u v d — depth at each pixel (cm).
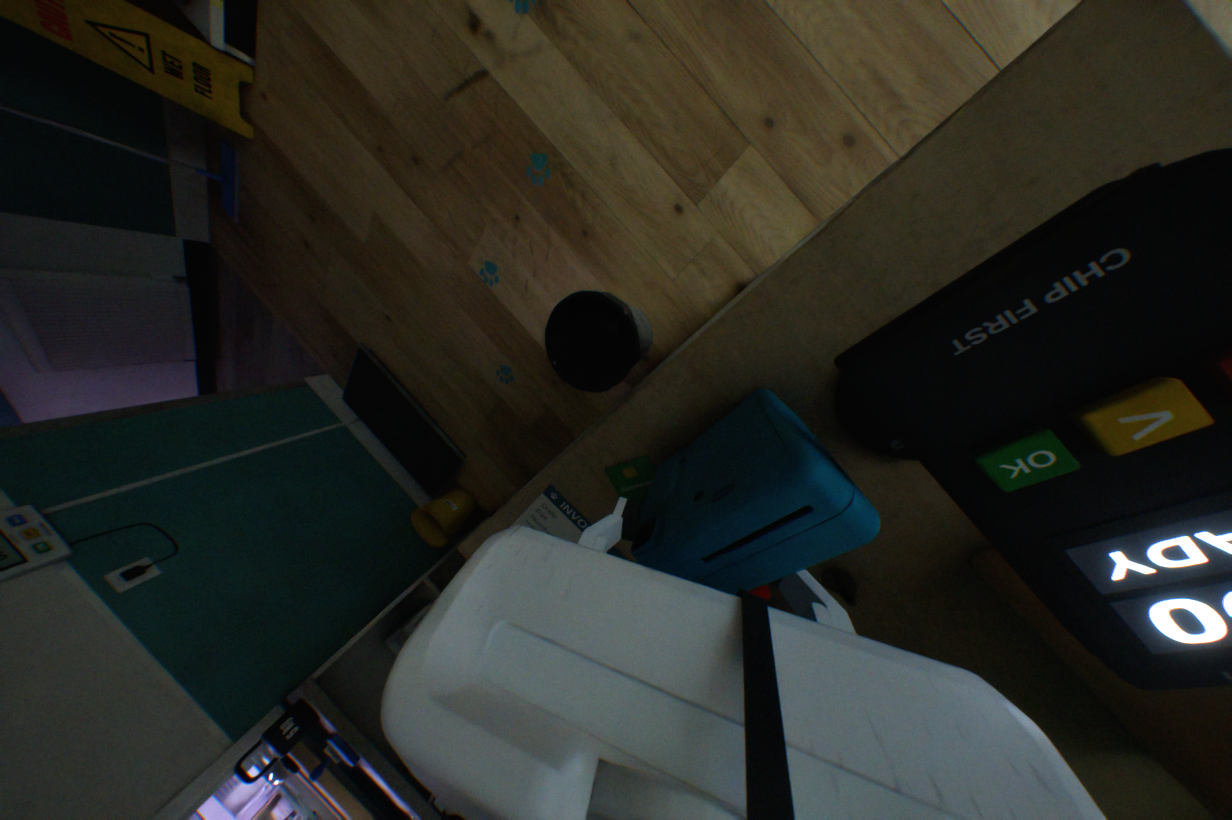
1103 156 12.8
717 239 81.4
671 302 91.4
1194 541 8.2
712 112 72.8
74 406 189.7
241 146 137.1
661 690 8.2
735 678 8.4
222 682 93.9
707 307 88.2
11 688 73.3
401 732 6.5
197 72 112.2
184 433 121.3
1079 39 12.1
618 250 91.9
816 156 68.8
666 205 83.1
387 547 145.7
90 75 113.8
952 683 8.6
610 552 32.5
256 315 183.3
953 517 19.6
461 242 111.4
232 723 90.9
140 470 107.9
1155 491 8.2
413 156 106.4
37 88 108.8
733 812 5.5
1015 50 54.3
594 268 96.5
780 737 6.7
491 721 6.9
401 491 165.6
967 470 9.6
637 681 8.4
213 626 99.0
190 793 79.9
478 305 118.5
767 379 20.8
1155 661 9.5
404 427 156.9
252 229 155.3
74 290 146.3
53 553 85.5
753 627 9.5
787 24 63.4
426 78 95.3
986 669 22.2
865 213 16.2
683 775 6.8
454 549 129.8
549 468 31.7
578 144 85.9
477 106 92.5
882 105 62.5
